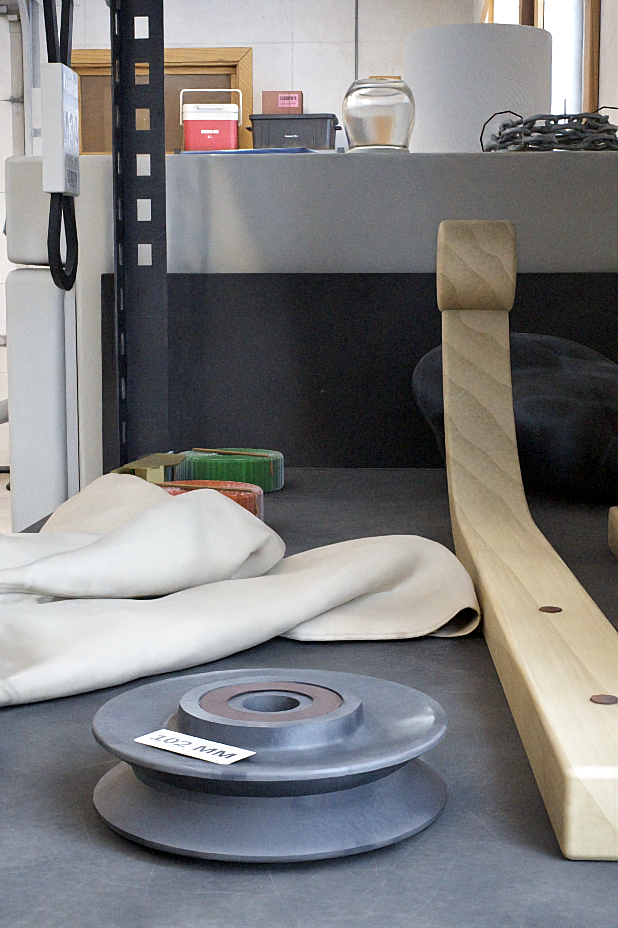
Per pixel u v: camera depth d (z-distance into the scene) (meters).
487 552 0.675
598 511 0.977
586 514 0.963
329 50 8.185
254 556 0.662
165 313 1.222
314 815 0.368
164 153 1.206
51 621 0.533
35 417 1.349
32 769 0.443
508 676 0.505
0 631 0.533
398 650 0.593
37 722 0.492
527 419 0.977
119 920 0.336
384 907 0.343
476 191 1.297
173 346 1.313
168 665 0.543
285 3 8.172
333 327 1.302
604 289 1.283
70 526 0.770
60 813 0.406
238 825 0.365
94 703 0.515
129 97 1.203
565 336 1.288
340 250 1.311
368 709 0.423
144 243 1.216
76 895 0.350
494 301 0.906
